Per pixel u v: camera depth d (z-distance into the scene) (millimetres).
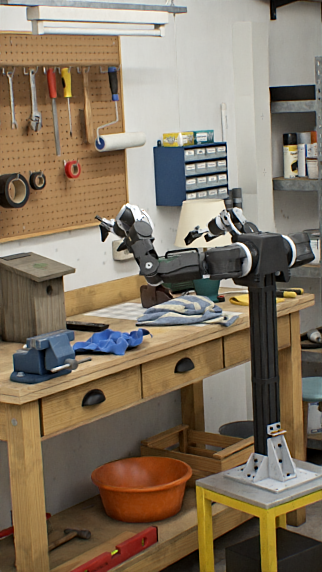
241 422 4959
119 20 3795
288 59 5286
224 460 4196
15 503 3262
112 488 3925
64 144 4078
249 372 5124
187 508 4084
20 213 3922
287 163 5085
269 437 3552
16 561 3297
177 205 4489
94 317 4099
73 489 4253
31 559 3257
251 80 4887
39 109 3968
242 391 5130
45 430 3266
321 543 3627
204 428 4723
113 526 3946
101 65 4214
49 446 4136
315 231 5321
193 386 4646
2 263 3686
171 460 4197
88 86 4163
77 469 4265
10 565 3655
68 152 4097
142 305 4228
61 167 4073
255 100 4904
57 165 4055
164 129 4573
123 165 4346
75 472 4257
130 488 3903
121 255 4334
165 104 4569
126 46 4357
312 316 5590
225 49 4880
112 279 4367
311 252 3568
